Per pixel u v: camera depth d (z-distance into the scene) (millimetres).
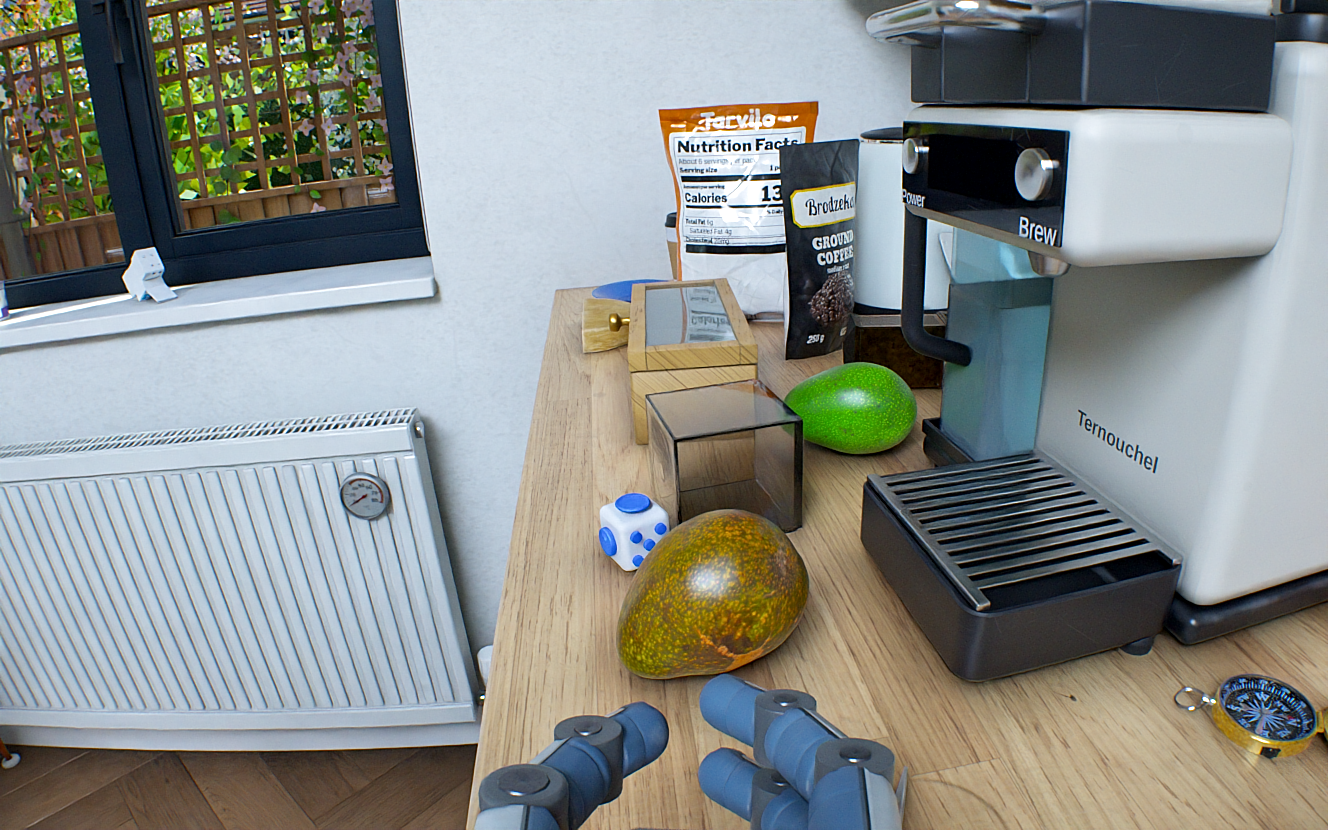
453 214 1100
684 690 344
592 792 173
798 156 708
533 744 316
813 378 555
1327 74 228
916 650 356
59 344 1102
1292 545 308
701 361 579
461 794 1330
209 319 1092
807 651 364
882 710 321
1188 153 234
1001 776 278
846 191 749
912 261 440
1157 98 234
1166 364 323
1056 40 239
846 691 335
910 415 530
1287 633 326
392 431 1102
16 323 1103
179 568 1161
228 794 1310
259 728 1289
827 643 368
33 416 1140
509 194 1098
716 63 1057
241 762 1392
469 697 1296
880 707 323
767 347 817
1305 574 321
